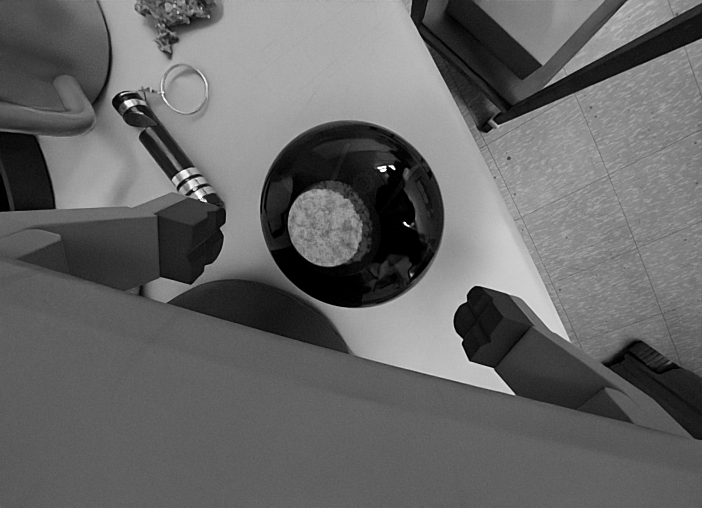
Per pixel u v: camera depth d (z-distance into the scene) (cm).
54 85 11.9
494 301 7.1
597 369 5.4
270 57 12.2
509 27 55.1
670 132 79.0
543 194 90.9
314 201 9.3
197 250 6.6
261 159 13.7
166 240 6.0
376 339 15.4
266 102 12.8
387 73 11.5
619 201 86.9
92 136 15.2
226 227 15.2
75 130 10.9
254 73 12.5
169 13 12.0
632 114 79.7
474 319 7.7
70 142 15.6
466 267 13.2
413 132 12.0
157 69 13.3
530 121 85.6
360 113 12.2
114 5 12.8
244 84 12.7
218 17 12.1
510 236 12.4
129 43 13.2
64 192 16.8
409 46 11.0
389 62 11.3
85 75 12.8
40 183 16.1
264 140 13.3
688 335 94.4
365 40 11.3
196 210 6.4
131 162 15.2
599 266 93.8
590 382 5.4
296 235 10.0
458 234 12.8
